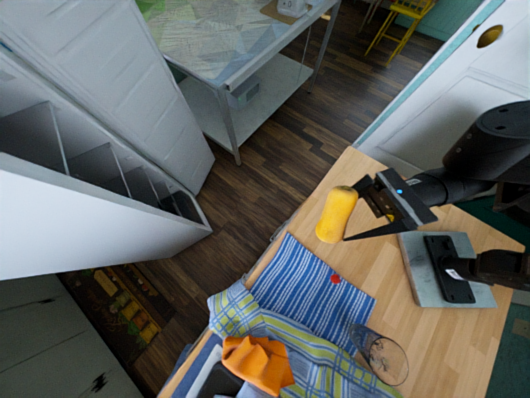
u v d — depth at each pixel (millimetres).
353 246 431
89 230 461
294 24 906
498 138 137
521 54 622
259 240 1316
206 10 966
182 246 1176
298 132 1674
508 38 613
